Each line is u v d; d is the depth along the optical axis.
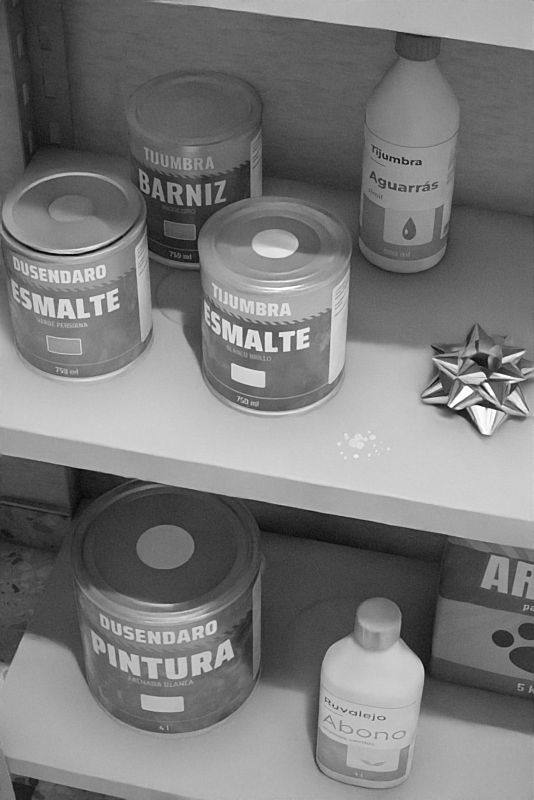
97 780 1.442
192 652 1.374
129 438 1.095
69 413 1.113
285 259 1.049
